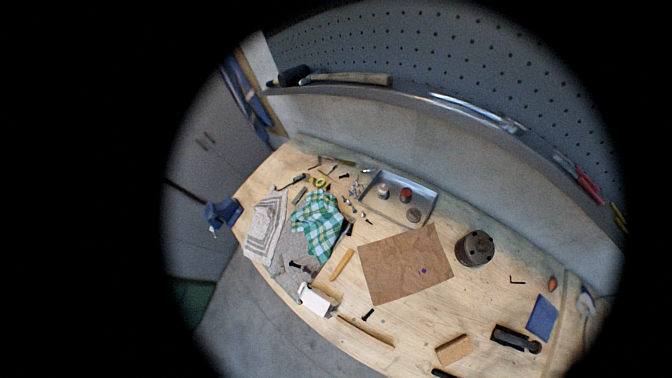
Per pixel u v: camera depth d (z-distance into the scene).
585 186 0.137
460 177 0.462
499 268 0.431
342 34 0.189
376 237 0.472
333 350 0.914
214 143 0.623
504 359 0.293
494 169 0.357
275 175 0.586
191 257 0.673
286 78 0.248
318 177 0.575
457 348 0.306
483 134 0.179
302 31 0.185
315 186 0.554
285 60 0.285
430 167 0.503
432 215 0.510
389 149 0.532
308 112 0.537
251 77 0.402
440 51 0.172
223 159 0.759
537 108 0.161
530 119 0.187
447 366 0.302
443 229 0.489
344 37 0.196
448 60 0.182
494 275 0.421
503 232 0.489
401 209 0.514
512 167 0.313
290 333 0.934
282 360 0.803
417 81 0.253
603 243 0.218
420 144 0.438
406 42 0.179
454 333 0.348
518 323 0.343
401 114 0.372
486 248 0.352
